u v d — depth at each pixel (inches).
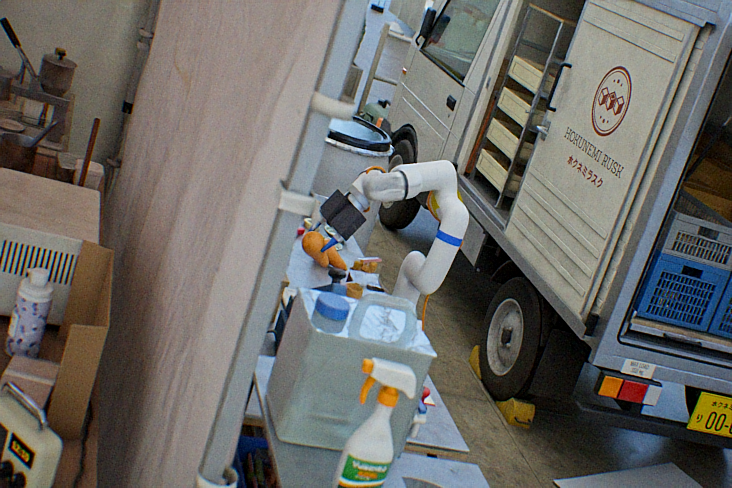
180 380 72.32
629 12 160.92
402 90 261.44
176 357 76.07
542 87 193.22
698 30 144.30
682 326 157.83
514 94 209.67
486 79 211.80
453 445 87.79
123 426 96.29
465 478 83.22
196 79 103.97
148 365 89.50
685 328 158.00
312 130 50.64
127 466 84.06
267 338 93.82
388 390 61.33
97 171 120.09
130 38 162.22
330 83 50.13
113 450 98.17
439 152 227.94
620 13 163.45
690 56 145.91
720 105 224.08
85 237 87.28
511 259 191.61
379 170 109.04
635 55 156.67
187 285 80.16
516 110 200.79
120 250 133.87
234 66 88.02
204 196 85.24
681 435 161.39
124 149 167.33
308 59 56.95
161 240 102.73
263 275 52.40
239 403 54.39
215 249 72.11
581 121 167.66
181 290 83.16
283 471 62.72
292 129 57.69
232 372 53.75
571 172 166.98
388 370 60.71
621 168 153.24
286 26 69.51
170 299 85.97
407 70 261.08
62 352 86.08
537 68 209.38
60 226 87.48
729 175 197.76
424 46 255.76
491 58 211.42
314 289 88.21
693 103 142.34
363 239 161.56
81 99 161.48
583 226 159.70
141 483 78.06
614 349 151.90
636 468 174.45
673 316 156.03
